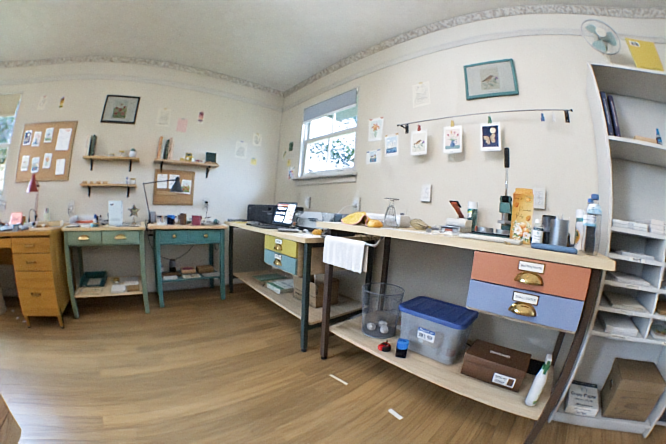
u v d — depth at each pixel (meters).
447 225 1.325
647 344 0.514
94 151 1.625
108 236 1.483
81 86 1.334
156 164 2.151
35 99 0.900
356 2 1.340
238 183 2.830
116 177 1.872
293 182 2.878
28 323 0.781
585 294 0.524
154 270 2.256
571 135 0.952
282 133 3.076
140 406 0.788
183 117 2.256
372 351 1.288
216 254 2.742
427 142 1.659
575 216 0.984
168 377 1.075
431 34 1.527
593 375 0.785
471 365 1.014
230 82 2.535
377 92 1.958
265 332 1.816
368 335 1.461
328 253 1.317
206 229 2.201
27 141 0.968
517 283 0.702
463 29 1.330
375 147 2.002
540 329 1.115
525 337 1.178
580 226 0.765
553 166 1.062
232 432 0.824
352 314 1.890
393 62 1.803
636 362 0.533
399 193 1.851
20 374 0.394
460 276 1.513
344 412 1.047
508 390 0.859
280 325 1.967
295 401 1.101
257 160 2.955
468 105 1.411
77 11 0.569
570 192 0.999
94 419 0.549
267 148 3.024
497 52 1.193
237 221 2.499
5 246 0.630
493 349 1.048
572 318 0.551
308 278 1.557
